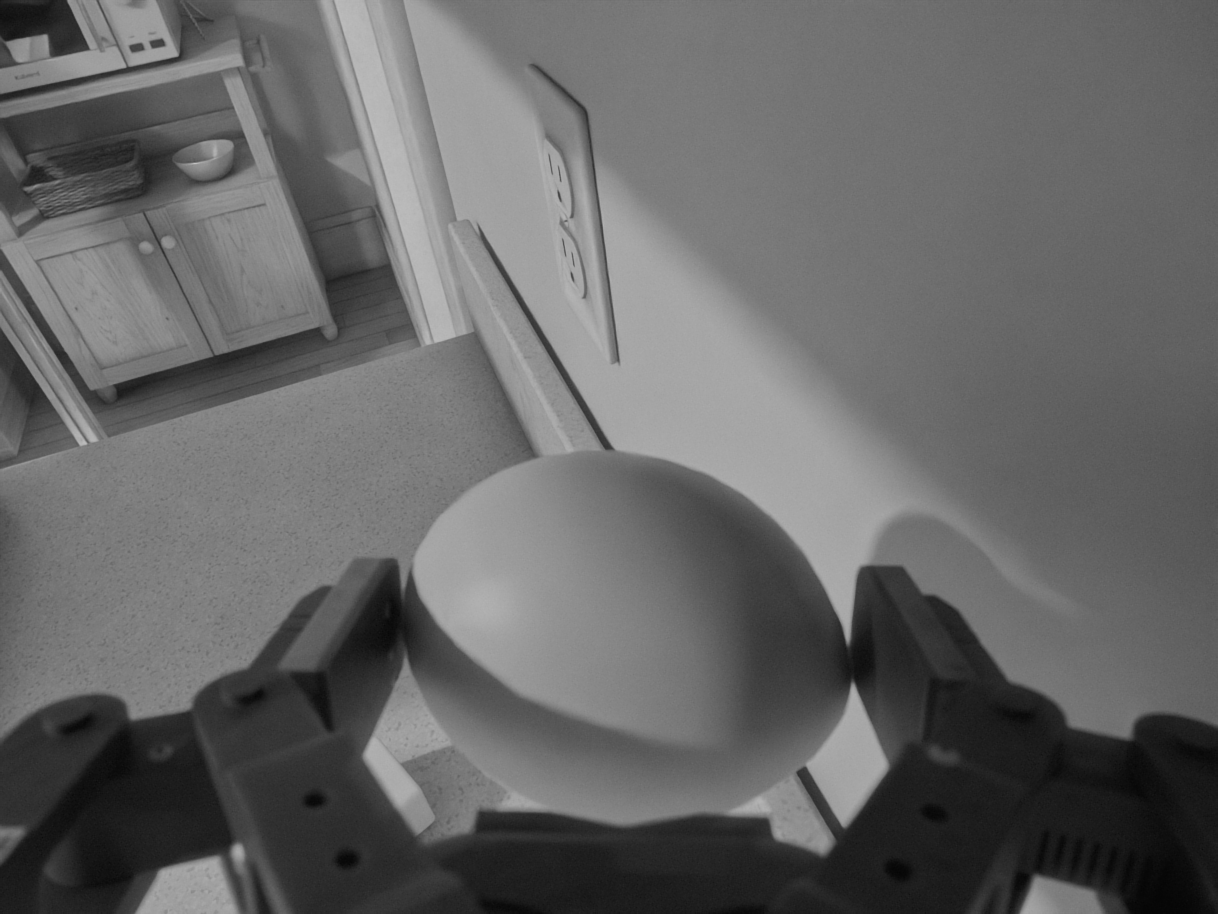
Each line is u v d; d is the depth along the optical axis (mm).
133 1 1884
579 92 321
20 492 649
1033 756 97
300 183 2635
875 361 182
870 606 141
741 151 210
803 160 184
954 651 120
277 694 108
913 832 80
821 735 140
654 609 125
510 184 507
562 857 84
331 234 2741
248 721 103
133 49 1932
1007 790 85
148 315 2286
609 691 123
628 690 123
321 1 1566
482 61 472
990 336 144
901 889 73
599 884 81
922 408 171
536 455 599
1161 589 126
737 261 233
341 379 715
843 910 69
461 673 131
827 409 210
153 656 514
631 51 258
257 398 708
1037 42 116
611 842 86
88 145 2343
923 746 92
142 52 1944
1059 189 121
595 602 125
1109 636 140
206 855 107
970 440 159
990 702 107
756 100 195
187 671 503
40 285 2144
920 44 138
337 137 2595
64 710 102
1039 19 115
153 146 2398
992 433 152
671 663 124
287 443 657
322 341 2541
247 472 636
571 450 459
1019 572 157
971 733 101
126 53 1935
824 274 191
